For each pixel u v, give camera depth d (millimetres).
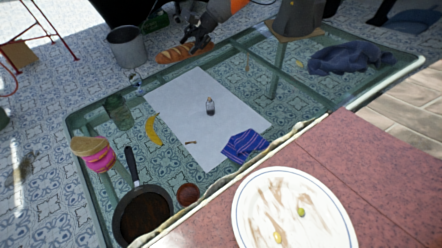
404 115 945
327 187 629
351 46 1135
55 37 3295
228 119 1040
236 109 1074
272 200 613
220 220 600
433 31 2501
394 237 556
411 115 943
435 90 1017
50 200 1713
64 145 2025
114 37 2658
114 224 768
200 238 578
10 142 2113
